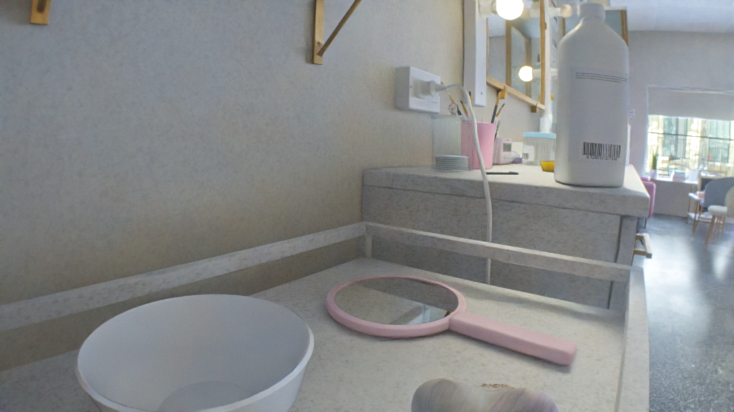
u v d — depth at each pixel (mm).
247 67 419
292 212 505
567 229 432
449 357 264
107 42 289
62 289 282
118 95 307
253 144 442
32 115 247
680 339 1577
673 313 1878
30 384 182
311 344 184
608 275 325
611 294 406
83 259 297
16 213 245
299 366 164
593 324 303
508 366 249
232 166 423
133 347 196
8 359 239
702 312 1842
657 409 1107
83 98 281
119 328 191
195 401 192
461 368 249
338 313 316
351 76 566
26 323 198
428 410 144
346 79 558
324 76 521
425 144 767
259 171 454
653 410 1106
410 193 563
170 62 344
